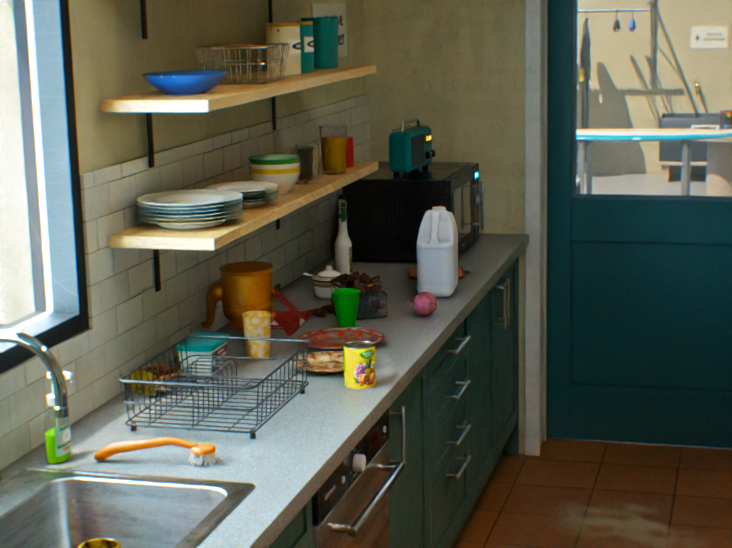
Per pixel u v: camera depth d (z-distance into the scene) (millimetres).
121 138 3378
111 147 3326
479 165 5461
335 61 4403
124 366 3399
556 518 4950
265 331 3641
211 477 2766
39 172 3137
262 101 4354
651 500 5103
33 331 3016
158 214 3358
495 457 5091
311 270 4829
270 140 4393
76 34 3136
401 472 3352
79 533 2791
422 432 3911
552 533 4814
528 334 5529
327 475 2858
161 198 3457
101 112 3269
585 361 5732
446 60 5413
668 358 5639
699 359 5607
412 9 5409
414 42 5432
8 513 2598
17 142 3187
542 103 5499
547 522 4915
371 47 5481
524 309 5528
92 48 3214
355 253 4949
